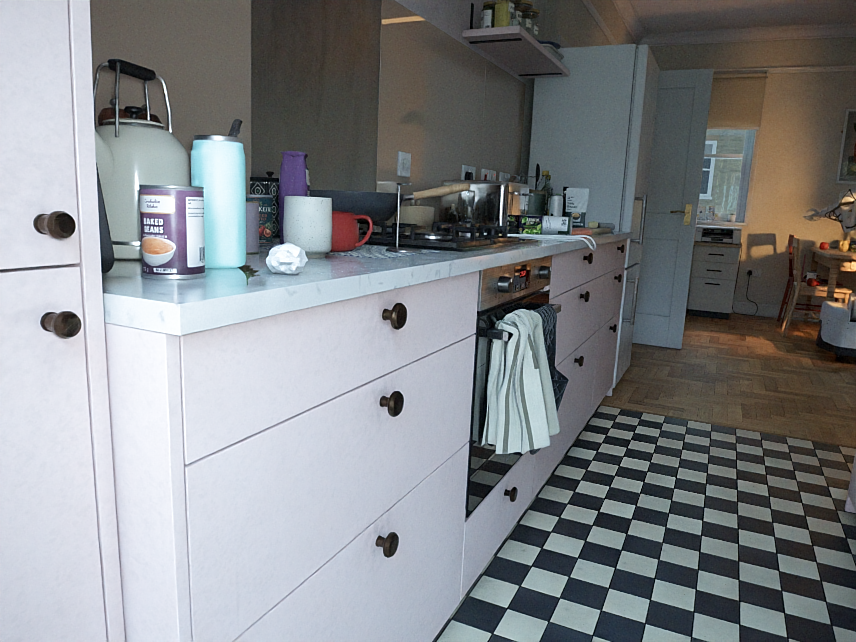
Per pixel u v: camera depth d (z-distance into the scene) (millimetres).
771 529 2019
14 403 550
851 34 5734
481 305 1363
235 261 871
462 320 1283
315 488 861
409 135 2265
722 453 2660
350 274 863
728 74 6202
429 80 2354
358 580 1008
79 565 630
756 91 6153
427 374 1157
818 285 5340
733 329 5608
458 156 2683
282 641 831
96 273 609
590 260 2281
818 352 4782
